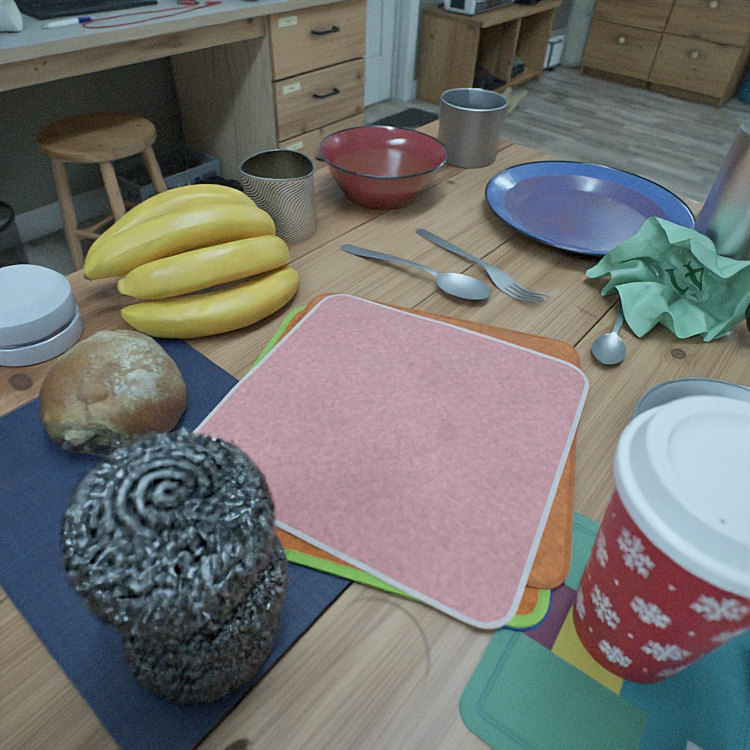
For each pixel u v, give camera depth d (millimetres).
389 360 486
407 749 284
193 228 488
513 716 296
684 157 2849
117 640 316
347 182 666
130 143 1573
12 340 455
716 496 230
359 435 423
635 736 291
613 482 410
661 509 224
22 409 438
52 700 294
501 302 568
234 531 226
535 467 407
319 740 286
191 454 234
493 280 587
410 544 358
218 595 212
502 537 365
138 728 285
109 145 1558
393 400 452
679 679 312
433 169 656
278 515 369
